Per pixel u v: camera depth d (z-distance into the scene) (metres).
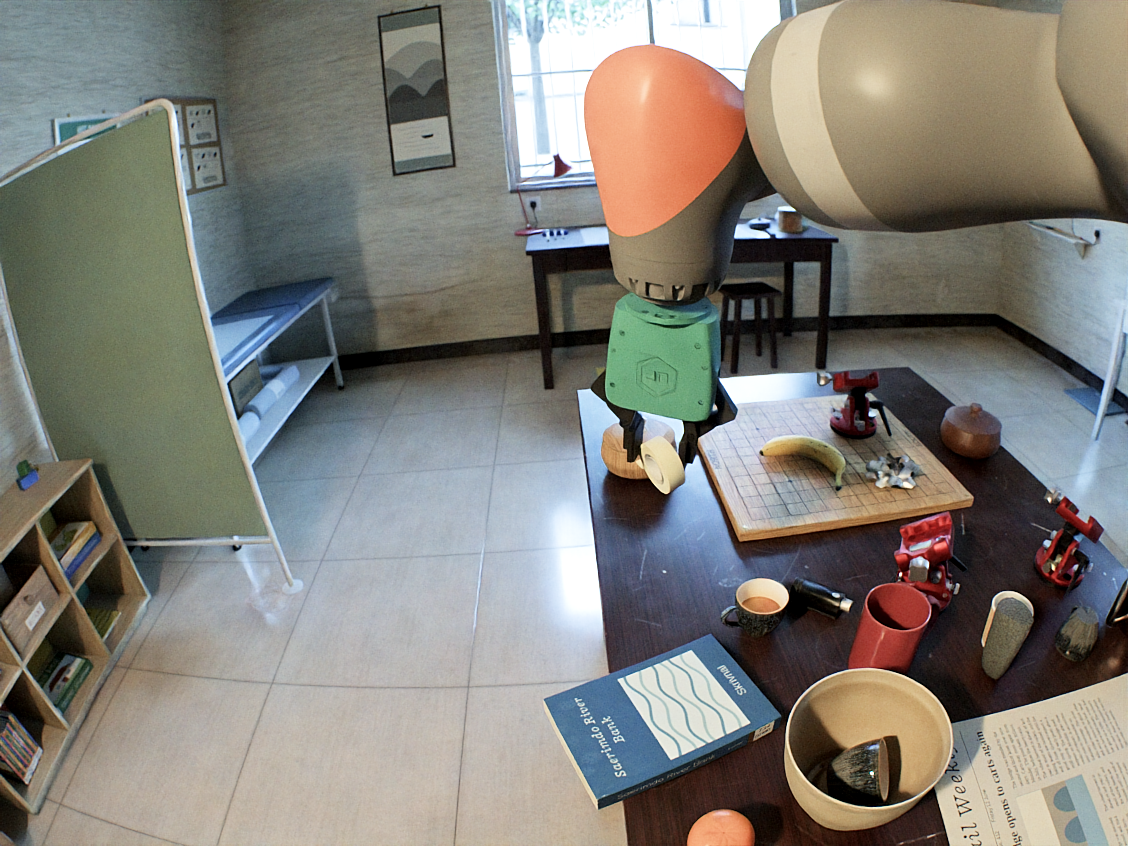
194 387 1.647
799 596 0.750
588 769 0.554
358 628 1.812
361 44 2.995
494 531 2.237
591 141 0.445
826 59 0.237
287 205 3.412
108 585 1.835
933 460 0.996
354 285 3.671
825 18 0.240
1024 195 0.221
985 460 1.005
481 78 3.144
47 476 1.526
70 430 1.689
